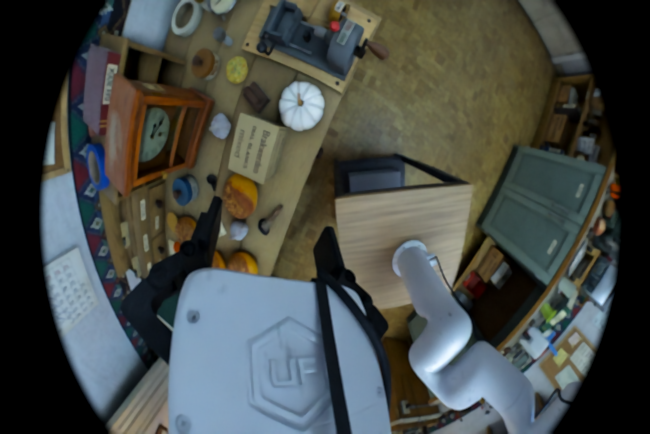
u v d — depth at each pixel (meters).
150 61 0.243
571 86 0.570
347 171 1.058
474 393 0.193
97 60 0.118
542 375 0.522
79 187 0.200
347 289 0.100
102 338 0.303
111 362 0.334
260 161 0.366
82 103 0.146
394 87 0.998
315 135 0.432
